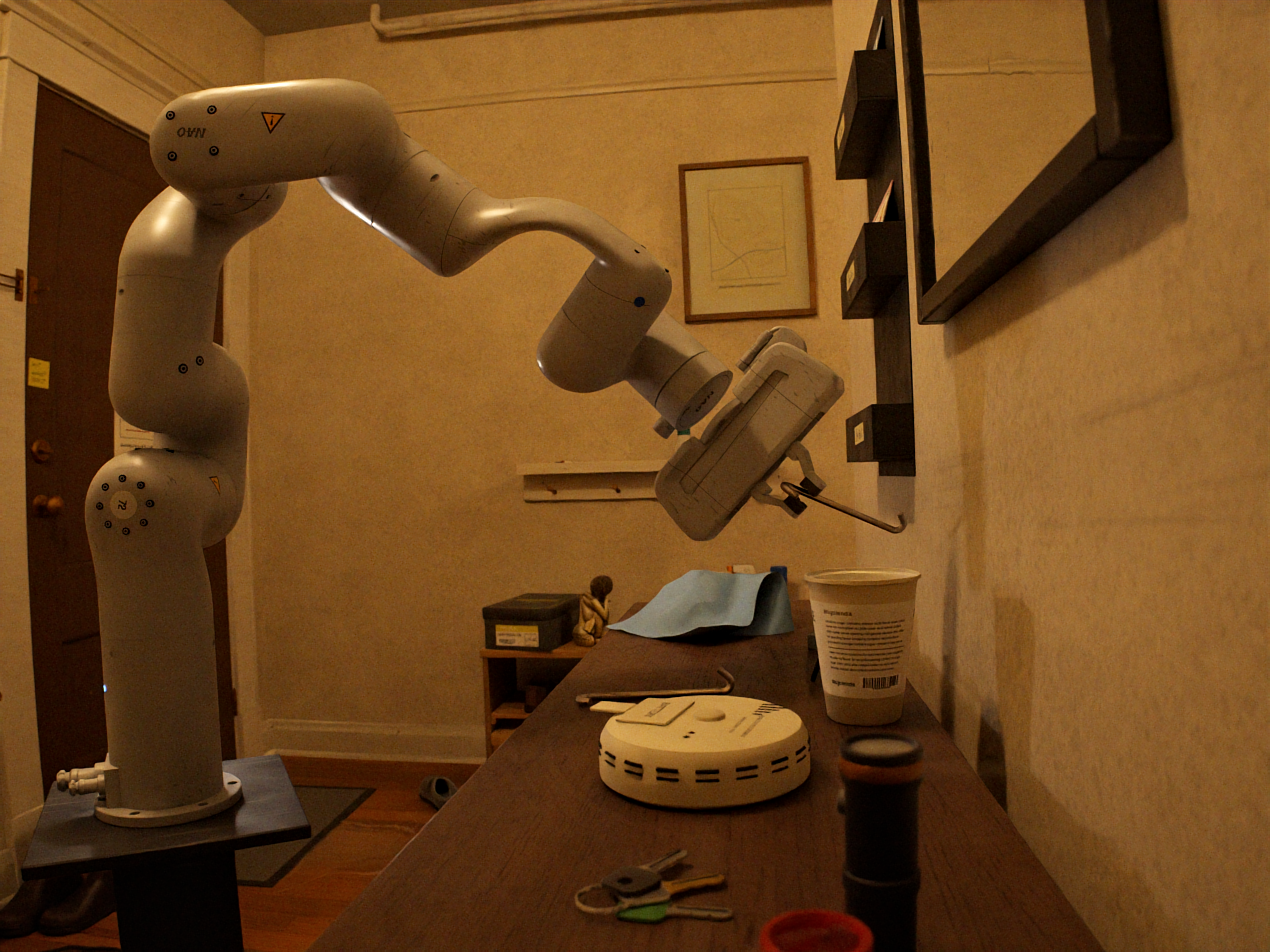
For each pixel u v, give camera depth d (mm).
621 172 2984
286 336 3114
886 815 301
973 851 409
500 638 2644
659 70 2974
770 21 2933
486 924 354
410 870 407
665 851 427
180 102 639
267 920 1847
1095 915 431
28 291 2032
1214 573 318
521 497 3011
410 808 2561
